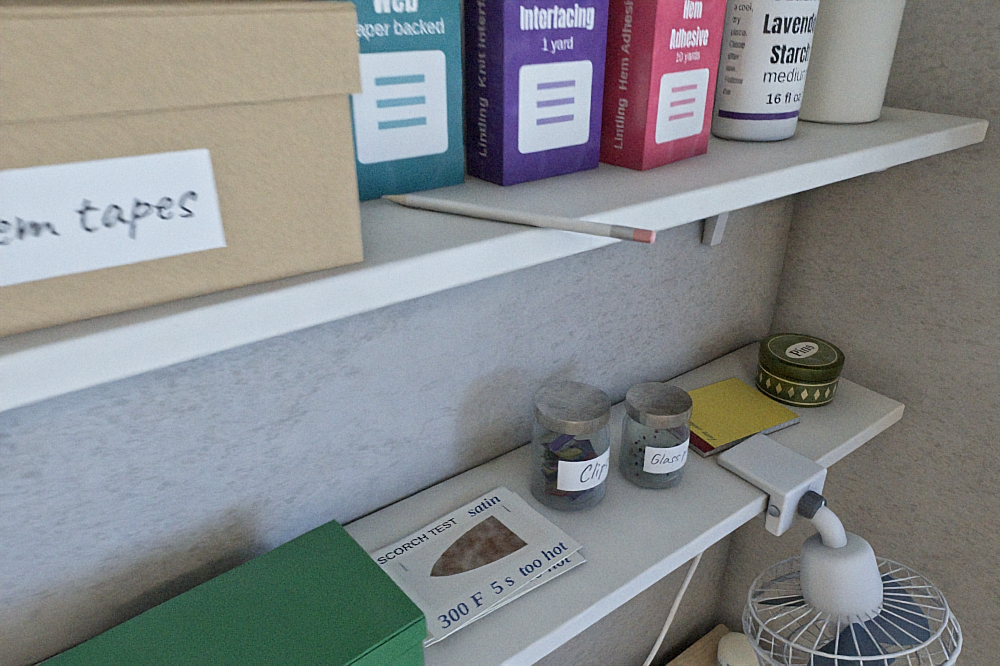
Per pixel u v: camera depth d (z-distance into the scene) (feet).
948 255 2.539
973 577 2.773
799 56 1.824
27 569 1.582
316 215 1.015
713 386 2.749
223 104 0.881
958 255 2.512
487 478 2.279
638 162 1.604
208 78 0.860
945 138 2.079
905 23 2.454
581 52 1.483
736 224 2.768
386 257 1.104
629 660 3.554
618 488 2.236
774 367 2.659
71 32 0.769
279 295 0.986
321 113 0.966
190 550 1.815
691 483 2.259
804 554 2.195
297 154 0.968
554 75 1.461
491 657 1.675
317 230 1.024
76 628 1.702
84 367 0.864
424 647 1.700
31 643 1.648
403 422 2.096
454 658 1.673
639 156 1.597
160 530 1.744
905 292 2.695
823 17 2.055
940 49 2.389
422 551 1.944
